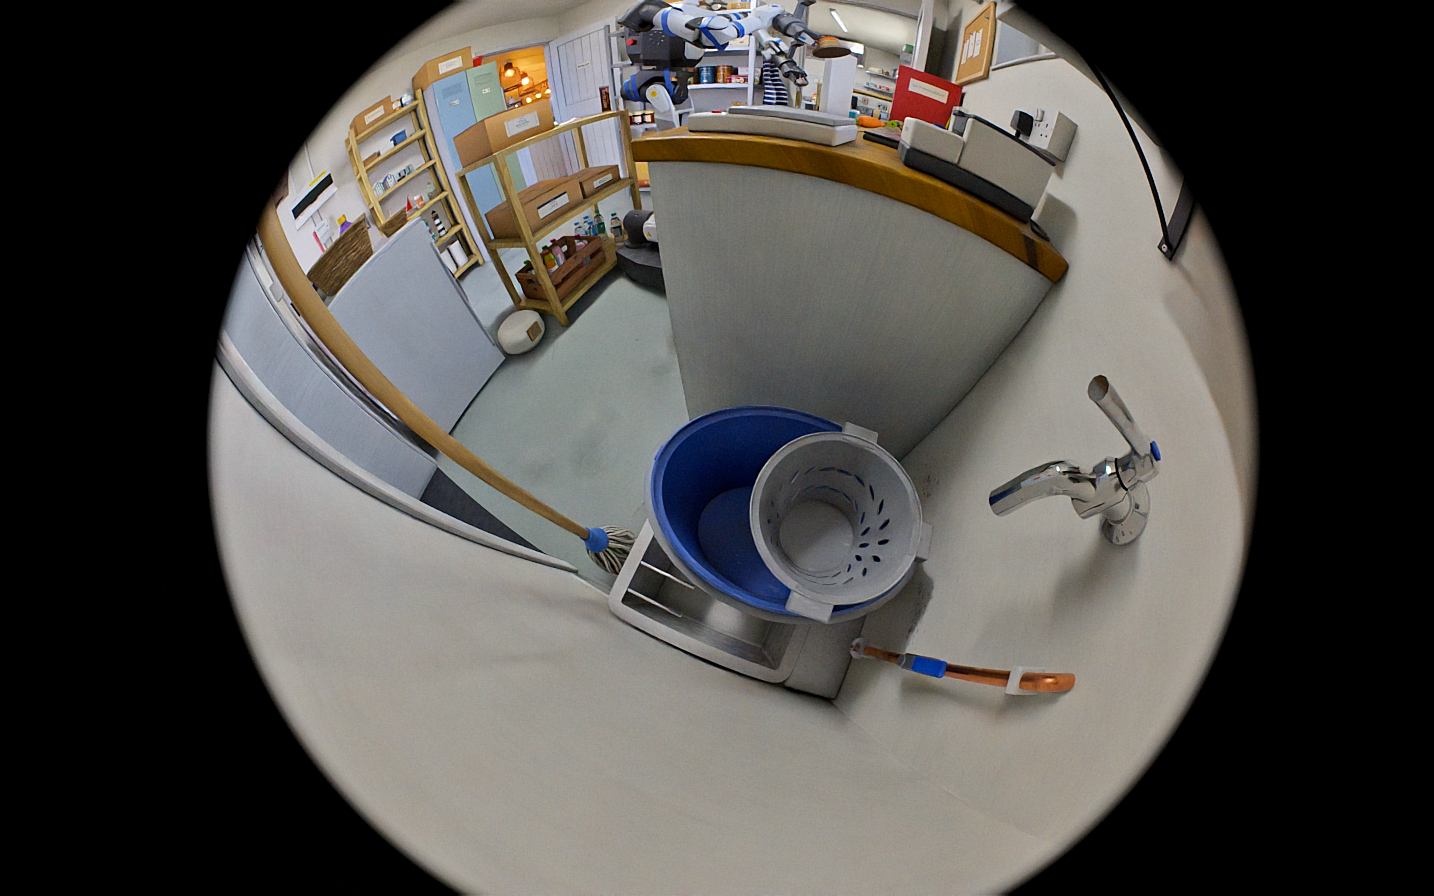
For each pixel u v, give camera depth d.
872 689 0.389
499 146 0.585
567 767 0.098
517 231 0.948
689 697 0.307
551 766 0.091
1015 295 0.292
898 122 0.620
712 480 0.610
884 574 0.343
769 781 0.155
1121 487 0.094
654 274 1.379
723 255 0.457
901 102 0.624
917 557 0.335
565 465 1.044
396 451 0.788
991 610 0.243
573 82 1.325
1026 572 0.216
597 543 0.709
